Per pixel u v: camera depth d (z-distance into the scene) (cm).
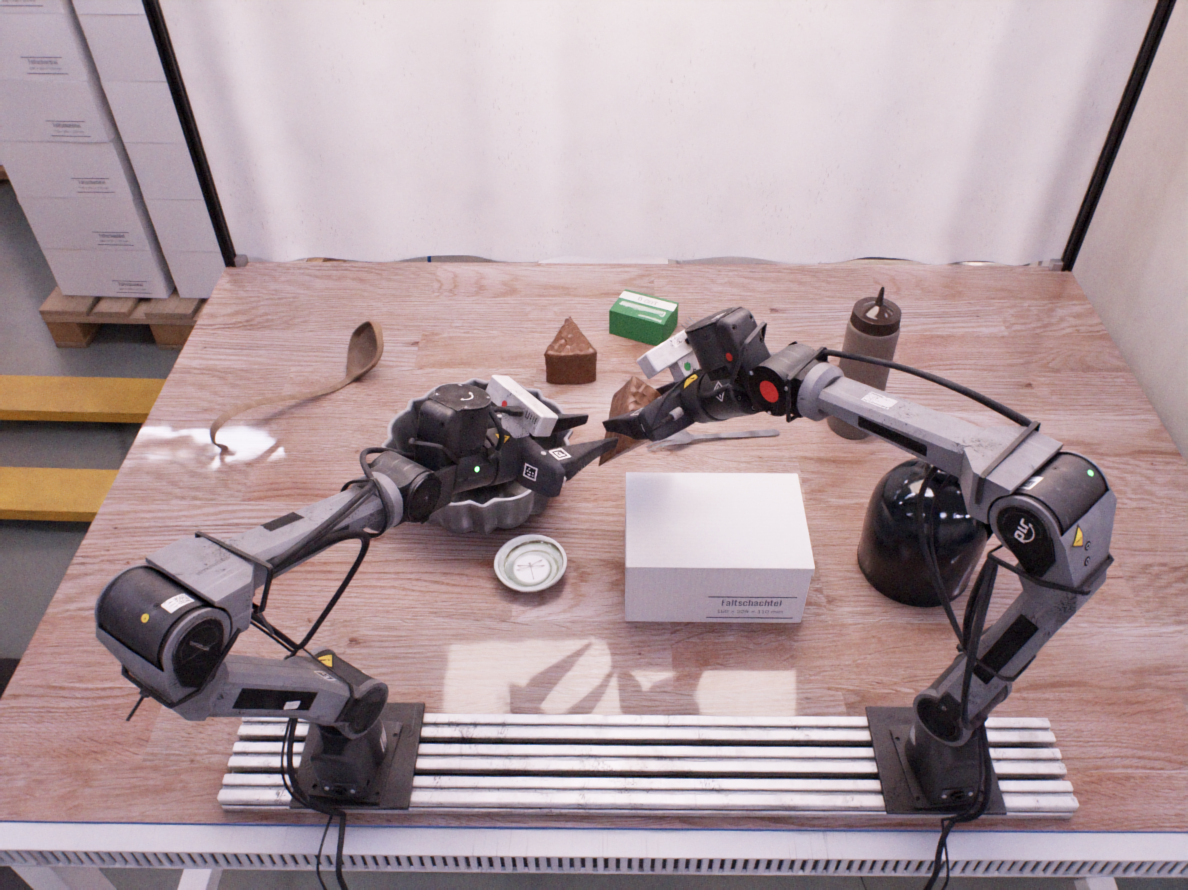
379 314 172.5
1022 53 157.3
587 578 129.6
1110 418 152.5
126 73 249.8
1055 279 180.3
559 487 103.6
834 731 109.8
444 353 164.4
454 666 119.7
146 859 105.5
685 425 106.6
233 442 148.7
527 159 170.3
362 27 155.1
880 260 339.6
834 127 165.6
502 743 110.8
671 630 123.5
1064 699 116.2
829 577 129.7
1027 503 75.3
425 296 176.5
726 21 154.7
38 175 271.0
